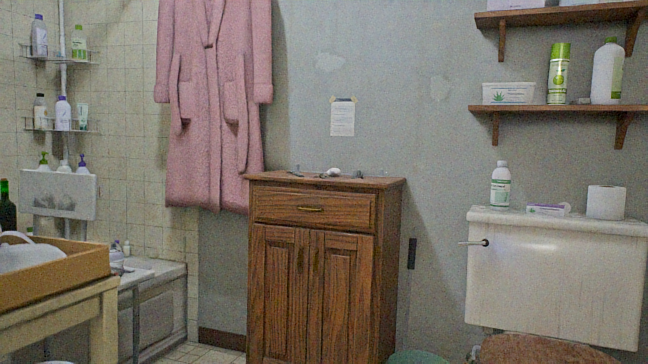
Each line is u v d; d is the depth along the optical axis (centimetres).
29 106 229.0
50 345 145.6
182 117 204.9
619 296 144.2
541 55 166.9
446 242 183.6
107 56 234.4
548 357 131.3
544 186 169.8
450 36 177.1
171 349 220.6
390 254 174.7
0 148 217.5
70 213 192.2
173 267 219.3
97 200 244.1
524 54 168.8
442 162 181.7
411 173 186.3
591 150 163.8
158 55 205.8
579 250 146.9
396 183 169.5
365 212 160.7
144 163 231.7
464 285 182.5
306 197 168.1
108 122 237.5
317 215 167.1
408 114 184.9
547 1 165.1
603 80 148.6
